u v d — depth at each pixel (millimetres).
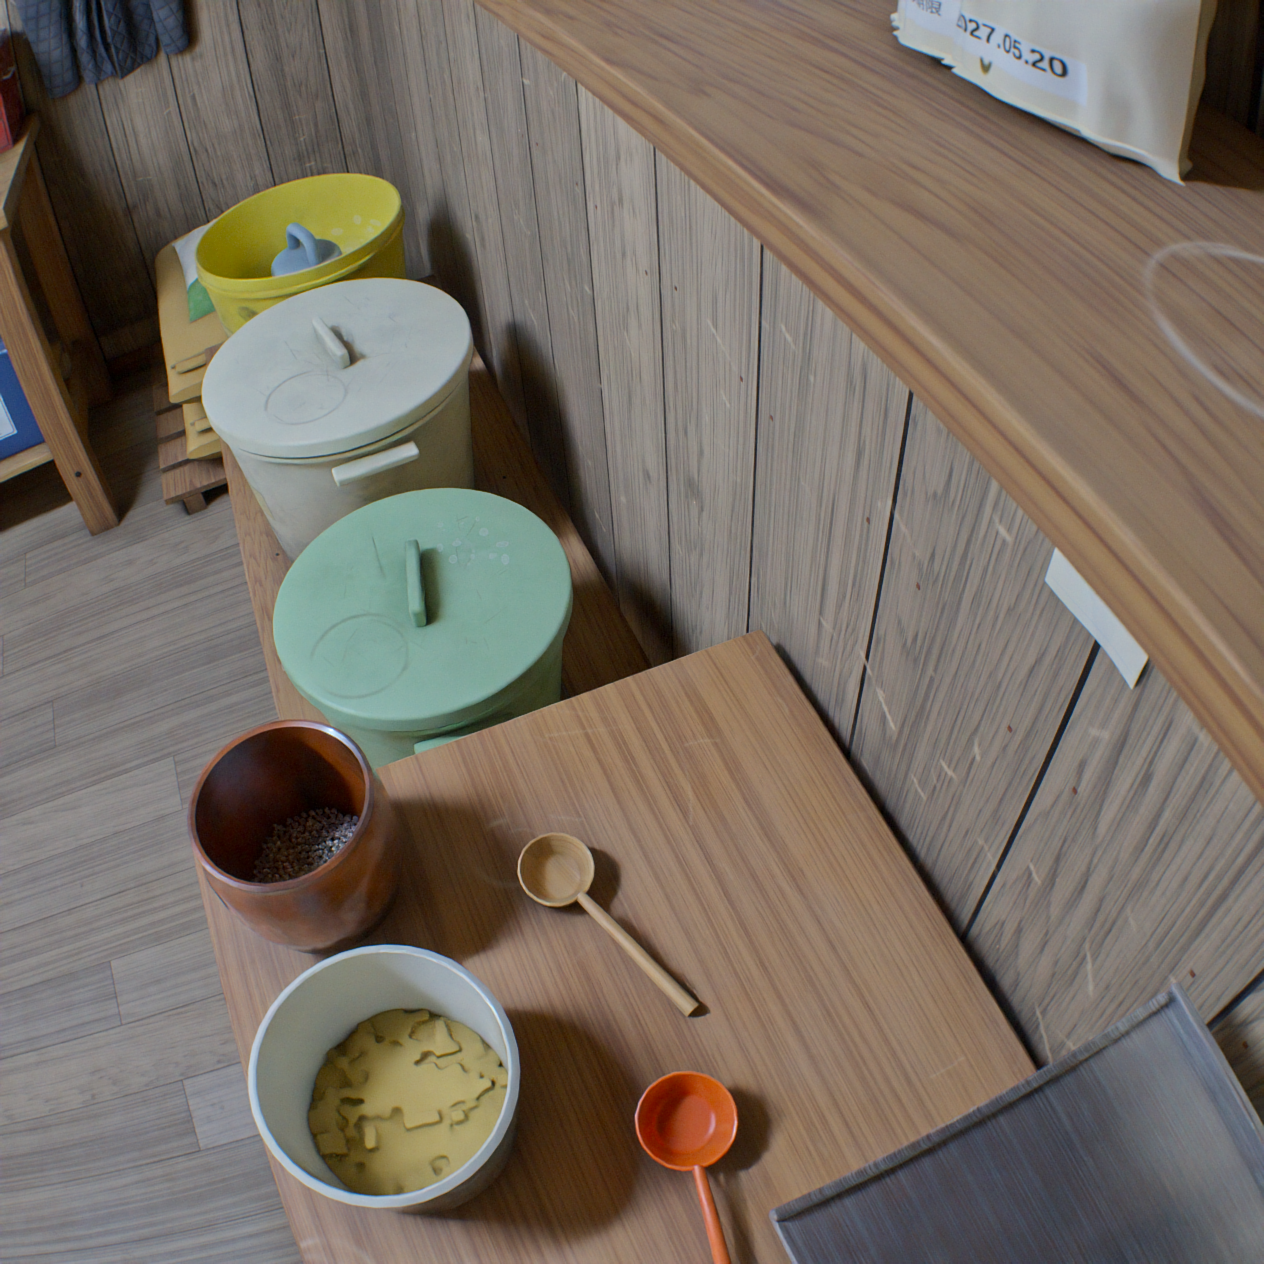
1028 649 590
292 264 1620
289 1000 653
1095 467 184
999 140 273
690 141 282
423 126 1750
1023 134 277
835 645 857
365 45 2078
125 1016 1513
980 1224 401
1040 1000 696
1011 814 666
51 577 2144
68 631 2039
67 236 2270
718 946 772
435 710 1026
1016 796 653
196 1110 1417
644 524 1276
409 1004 721
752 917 785
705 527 1067
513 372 1708
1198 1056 437
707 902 795
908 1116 679
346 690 1046
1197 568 167
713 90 297
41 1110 1398
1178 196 256
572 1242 638
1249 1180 389
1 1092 1411
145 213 2334
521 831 842
